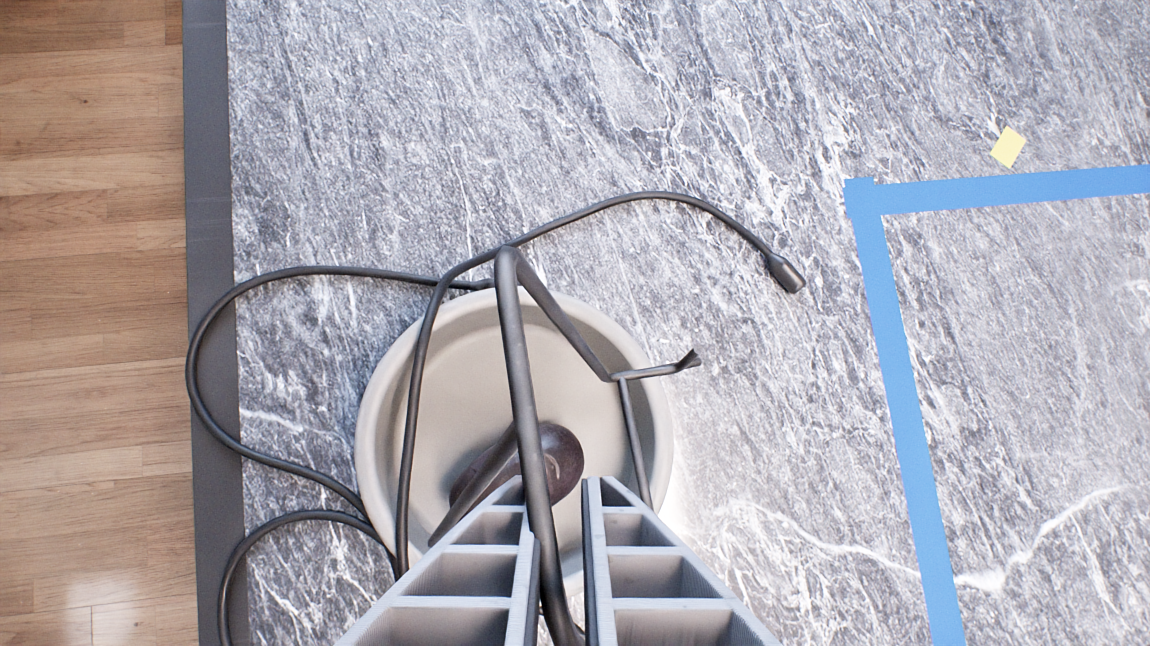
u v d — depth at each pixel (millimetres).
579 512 422
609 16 501
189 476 1107
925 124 517
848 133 508
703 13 511
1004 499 474
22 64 1187
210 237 445
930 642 452
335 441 430
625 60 497
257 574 411
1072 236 516
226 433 426
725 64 506
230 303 439
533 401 111
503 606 84
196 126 456
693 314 471
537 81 486
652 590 98
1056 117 532
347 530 422
